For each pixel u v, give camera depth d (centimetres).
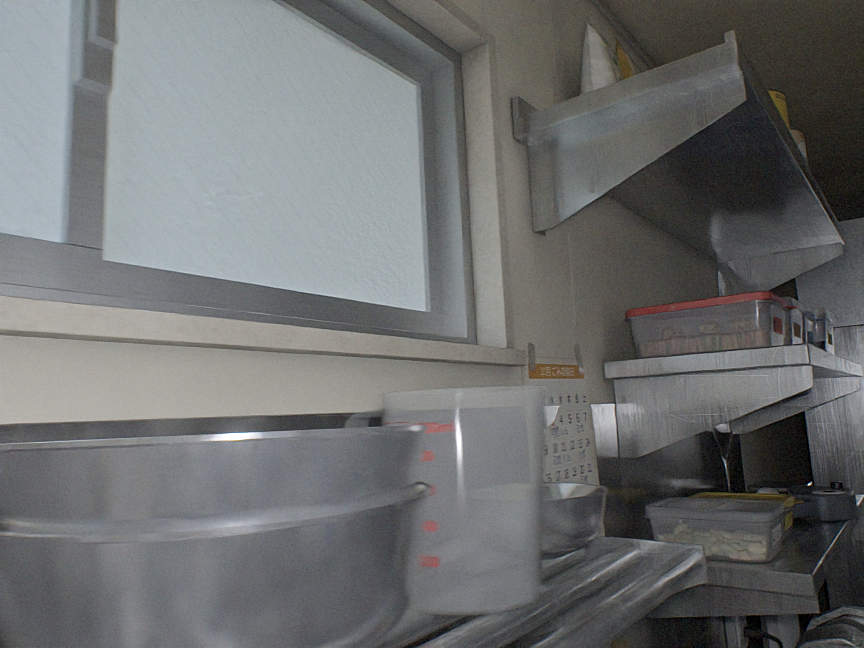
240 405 50.2
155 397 44.8
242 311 56.4
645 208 127.3
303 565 24.6
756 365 92.7
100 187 48.6
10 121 45.0
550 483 63.1
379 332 70.2
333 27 76.2
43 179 46.2
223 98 63.1
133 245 53.9
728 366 95.0
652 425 104.9
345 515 25.5
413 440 30.5
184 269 57.4
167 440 23.3
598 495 53.1
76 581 23.2
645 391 106.1
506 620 40.1
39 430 38.6
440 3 80.1
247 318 56.6
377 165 80.6
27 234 44.9
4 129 44.5
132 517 23.5
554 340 94.4
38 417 38.8
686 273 154.2
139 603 22.9
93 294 46.3
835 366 112.6
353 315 72.6
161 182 56.6
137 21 56.8
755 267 173.9
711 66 75.9
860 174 236.9
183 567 23.0
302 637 24.7
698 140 95.6
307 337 53.7
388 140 83.0
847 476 166.5
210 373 48.5
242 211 63.2
